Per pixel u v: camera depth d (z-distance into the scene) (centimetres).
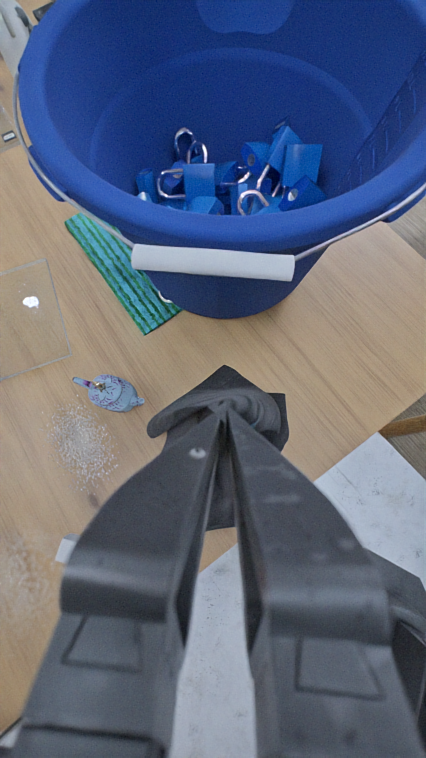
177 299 35.8
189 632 8.1
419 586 44.8
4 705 29.0
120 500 6.4
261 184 34.4
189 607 7.8
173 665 5.9
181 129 36.8
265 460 8.1
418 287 39.7
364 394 36.1
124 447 35.3
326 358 37.5
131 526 5.7
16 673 29.7
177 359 38.0
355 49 27.4
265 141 36.2
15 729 42.4
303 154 31.8
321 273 40.7
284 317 39.2
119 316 39.9
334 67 29.6
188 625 7.7
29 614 31.0
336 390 36.3
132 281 40.8
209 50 31.9
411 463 118.3
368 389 36.3
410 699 31.9
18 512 33.7
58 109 23.5
